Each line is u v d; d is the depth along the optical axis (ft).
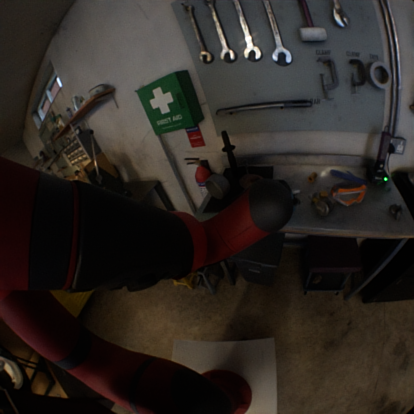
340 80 1.407
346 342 1.986
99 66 2.601
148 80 2.639
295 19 1.080
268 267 2.928
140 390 0.456
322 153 2.391
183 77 2.220
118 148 4.399
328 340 2.243
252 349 1.331
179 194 4.769
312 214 1.833
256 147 2.901
